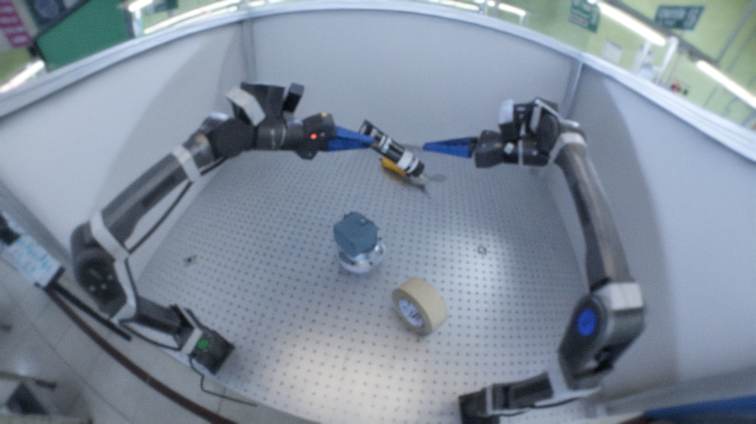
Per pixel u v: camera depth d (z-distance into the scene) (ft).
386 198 2.986
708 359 0.497
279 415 2.878
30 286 3.040
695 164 0.797
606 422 2.150
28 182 0.726
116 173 1.571
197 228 2.514
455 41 2.686
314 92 3.553
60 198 0.992
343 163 3.459
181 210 2.627
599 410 1.005
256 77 3.459
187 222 2.565
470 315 1.955
